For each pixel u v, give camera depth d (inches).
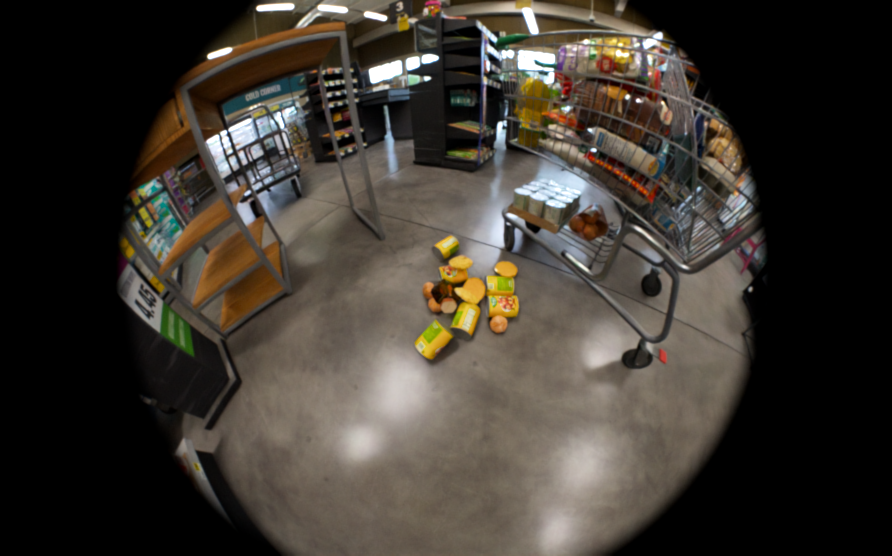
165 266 10.61
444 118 54.97
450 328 24.18
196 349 13.48
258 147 188.21
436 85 48.01
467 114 68.27
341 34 12.38
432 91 49.70
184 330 12.89
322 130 83.63
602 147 13.88
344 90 73.64
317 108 71.17
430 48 38.63
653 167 10.30
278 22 84.96
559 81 12.86
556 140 19.34
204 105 9.11
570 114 15.76
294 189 55.80
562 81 12.51
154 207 24.88
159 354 6.72
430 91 49.93
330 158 91.79
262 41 7.01
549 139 19.77
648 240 12.96
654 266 24.30
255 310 26.17
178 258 12.36
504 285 27.39
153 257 19.23
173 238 38.89
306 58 16.80
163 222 31.64
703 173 6.88
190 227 17.29
